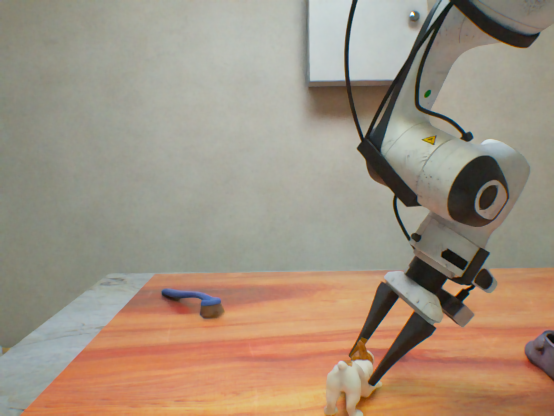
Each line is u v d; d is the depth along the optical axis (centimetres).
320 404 74.4
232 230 188.6
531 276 142.8
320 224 188.0
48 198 188.1
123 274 152.6
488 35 59.3
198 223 188.5
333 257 189.2
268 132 185.0
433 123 184.1
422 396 76.3
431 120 184.0
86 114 185.0
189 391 78.9
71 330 106.6
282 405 74.3
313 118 184.3
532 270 149.4
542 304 118.3
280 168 186.2
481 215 65.9
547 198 186.3
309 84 175.6
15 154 186.7
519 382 80.3
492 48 181.3
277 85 183.3
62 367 88.7
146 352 94.1
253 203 187.5
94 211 188.4
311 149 185.4
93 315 115.8
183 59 182.8
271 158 185.9
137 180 187.1
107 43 182.5
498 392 77.2
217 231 188.7
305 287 135.2
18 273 191.0
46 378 84.6
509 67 181.9
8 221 189.1
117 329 106.2
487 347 94.1
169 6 181.0
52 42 182.6
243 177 186.6
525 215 187.0
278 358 90.6
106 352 94.4
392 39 166.7
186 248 189.4
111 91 184.1
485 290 75.4
